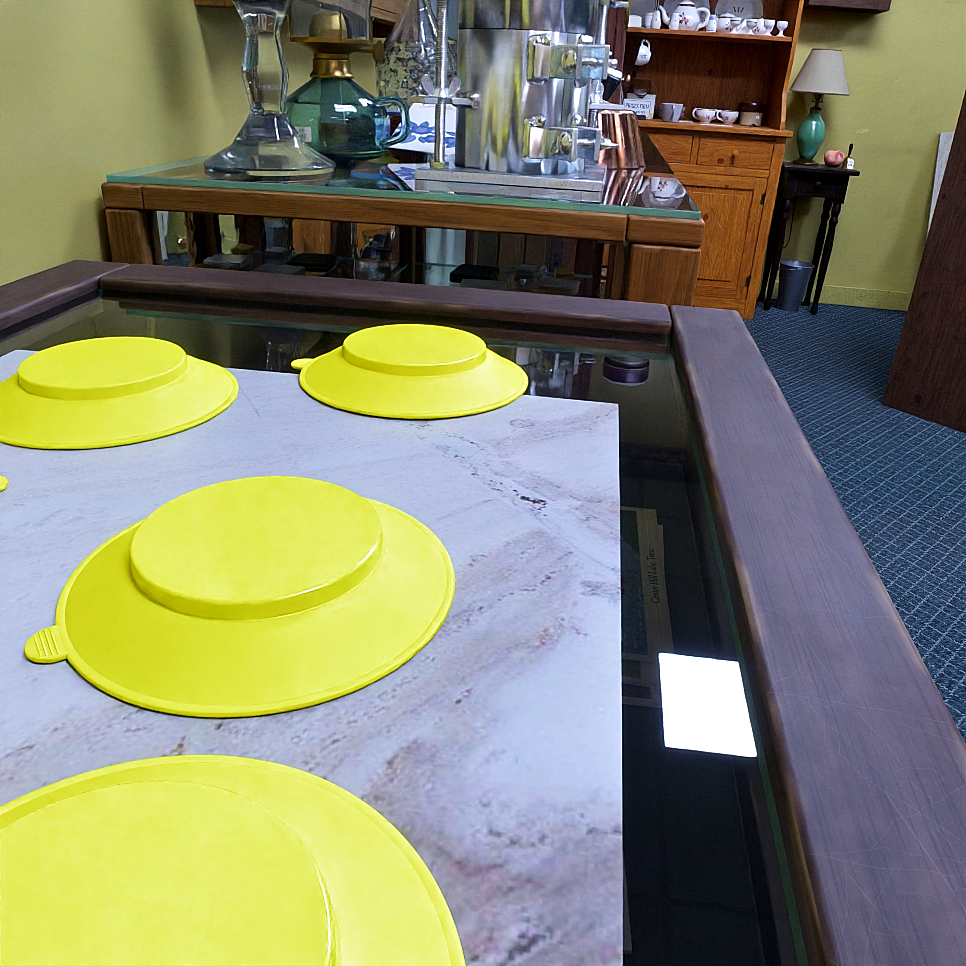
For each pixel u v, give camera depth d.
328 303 0.498
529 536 0.259
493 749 0.177
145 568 0.202
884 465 2.476
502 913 0.142
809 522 0.262
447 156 0.751
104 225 0.635
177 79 0.717
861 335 3.810
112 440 0.304
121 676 0.187
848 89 3.878
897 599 1.817
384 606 0.208
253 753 0.172
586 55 0.609
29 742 0.171
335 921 0.126
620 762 0.175
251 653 0.188
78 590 0.214
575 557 0.249
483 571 0.240
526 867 0.150
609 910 0.143
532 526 0.265
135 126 0.661
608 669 0.203
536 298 0.508
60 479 0.279
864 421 2.803
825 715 0.181
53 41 0.548
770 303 4.127
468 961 0.133
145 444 0.307
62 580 0.225
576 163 0.671
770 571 0.234
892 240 4.161
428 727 0.182
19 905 0.119
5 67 0.506
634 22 3.704
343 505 0.236
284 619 0.195
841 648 0.203
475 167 0.662
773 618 0.214
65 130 0.573
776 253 4.004
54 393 0.311
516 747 0.178
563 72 0.601
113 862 0.126
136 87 0.655
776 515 0.265
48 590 0.221
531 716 0.187
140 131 0.669
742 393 0.369
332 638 0.195
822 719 0.180
